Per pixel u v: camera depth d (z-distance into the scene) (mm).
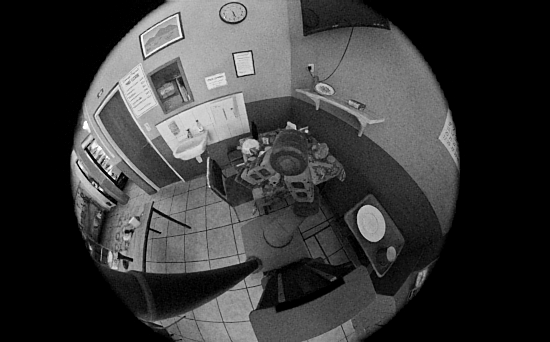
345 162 877
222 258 1017
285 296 122
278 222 471
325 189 1320
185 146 1279
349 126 710
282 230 441
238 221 1328
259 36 714
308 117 1211
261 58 921
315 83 717
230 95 1150
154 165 1448
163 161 1484
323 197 1397
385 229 387
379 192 571
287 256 424
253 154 970
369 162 622
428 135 167
